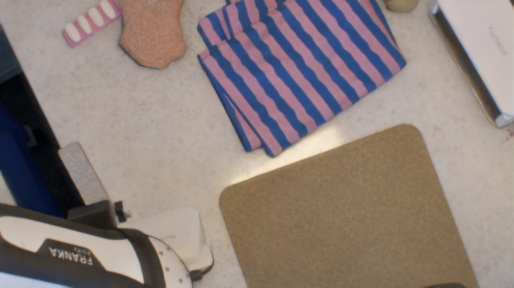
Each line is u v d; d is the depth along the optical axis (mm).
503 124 1282
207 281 1273
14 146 1856
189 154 1303
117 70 1323
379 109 1313
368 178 1293
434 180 1293
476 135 1306
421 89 1317
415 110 1312
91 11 1322
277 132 1288
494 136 1306
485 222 1285
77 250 847
